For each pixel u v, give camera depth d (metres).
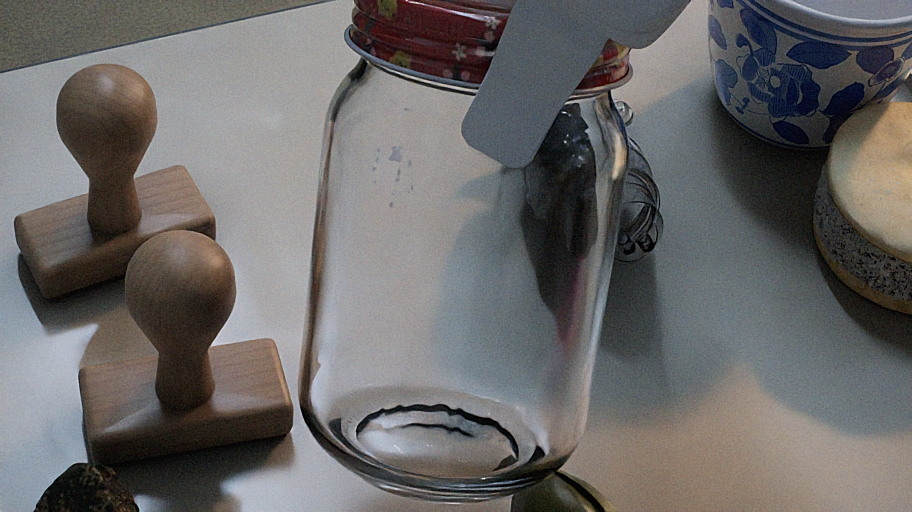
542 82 0.359
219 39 0.631
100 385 0.493
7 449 0.494
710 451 0.518
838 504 0.508
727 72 0.601
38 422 0.502
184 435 0.488
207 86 0.613
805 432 0.526
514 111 0.366
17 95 0.601
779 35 0.568
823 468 0.517
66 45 1.755
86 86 0.497
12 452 0.494
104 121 0.494
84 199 0.545
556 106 0.363
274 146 0.594
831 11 0.642
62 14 1.789
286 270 0.554
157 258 0.452
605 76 0.395
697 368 0.540
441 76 0.384
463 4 0.395
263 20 0.641
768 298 0.564
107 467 0.467
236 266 0.553
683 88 0.636
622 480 0.507
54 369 0.517
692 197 0.595
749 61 0.585
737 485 0.509
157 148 0.588
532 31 0.350
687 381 0.536
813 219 0.586
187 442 0.491
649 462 0.513
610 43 0.392
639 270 0.568
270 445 0.505
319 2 0.653
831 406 0.534
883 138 0.570
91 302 0.537
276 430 0.499
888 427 0.530
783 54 0.572
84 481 0.461
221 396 0.494
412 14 0.383
